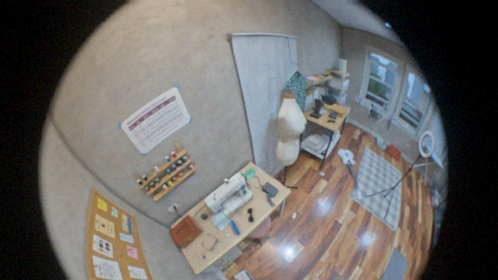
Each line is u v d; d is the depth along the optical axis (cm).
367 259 101.1
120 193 69.3
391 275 60.2
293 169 228.7
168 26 33.8
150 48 37.7
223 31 55.2
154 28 29.6
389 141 201.7
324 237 145.6
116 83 36.6
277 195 122.6
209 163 119.2
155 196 92.9
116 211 56.5
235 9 44.1
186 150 95.8
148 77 48.8
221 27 52.1
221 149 120.0
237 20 52.5
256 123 129.4
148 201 91.7
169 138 80.9
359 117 255.6
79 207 25.9
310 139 208.3
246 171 144.6
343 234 138.9
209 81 76.2
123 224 56.5
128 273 33.6
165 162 87.9
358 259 107.7
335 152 233.8
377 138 217.4
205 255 97.3
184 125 83.7
